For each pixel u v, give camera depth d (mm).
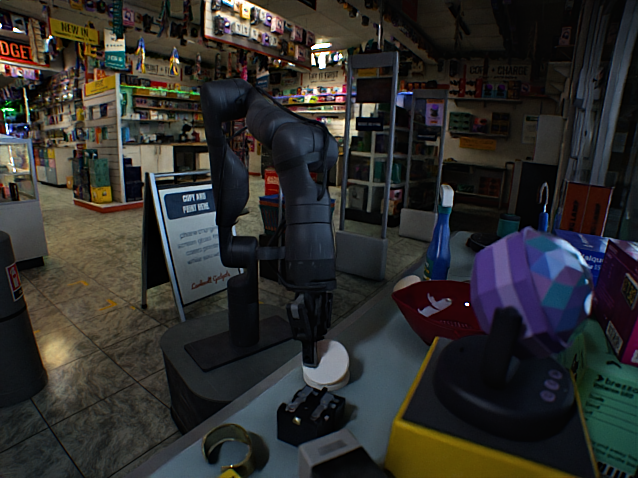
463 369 283
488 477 229
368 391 493
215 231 1801
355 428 421
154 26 4546
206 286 1735
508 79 5632
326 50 6718
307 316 472
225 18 3660
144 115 6706
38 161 6874
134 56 6379
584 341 370
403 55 5853
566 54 3051
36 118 7136
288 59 4766
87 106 4482
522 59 5397
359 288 2260
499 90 5591
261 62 5708
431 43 5690
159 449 943
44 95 6611
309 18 4900
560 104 3975
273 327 1131
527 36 4673
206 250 1747
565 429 240
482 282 249
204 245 1738
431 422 256
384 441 399
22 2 4062
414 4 2970
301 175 484
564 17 2864
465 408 252
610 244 426
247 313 981
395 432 262
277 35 4470
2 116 4792
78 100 6011
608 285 406
